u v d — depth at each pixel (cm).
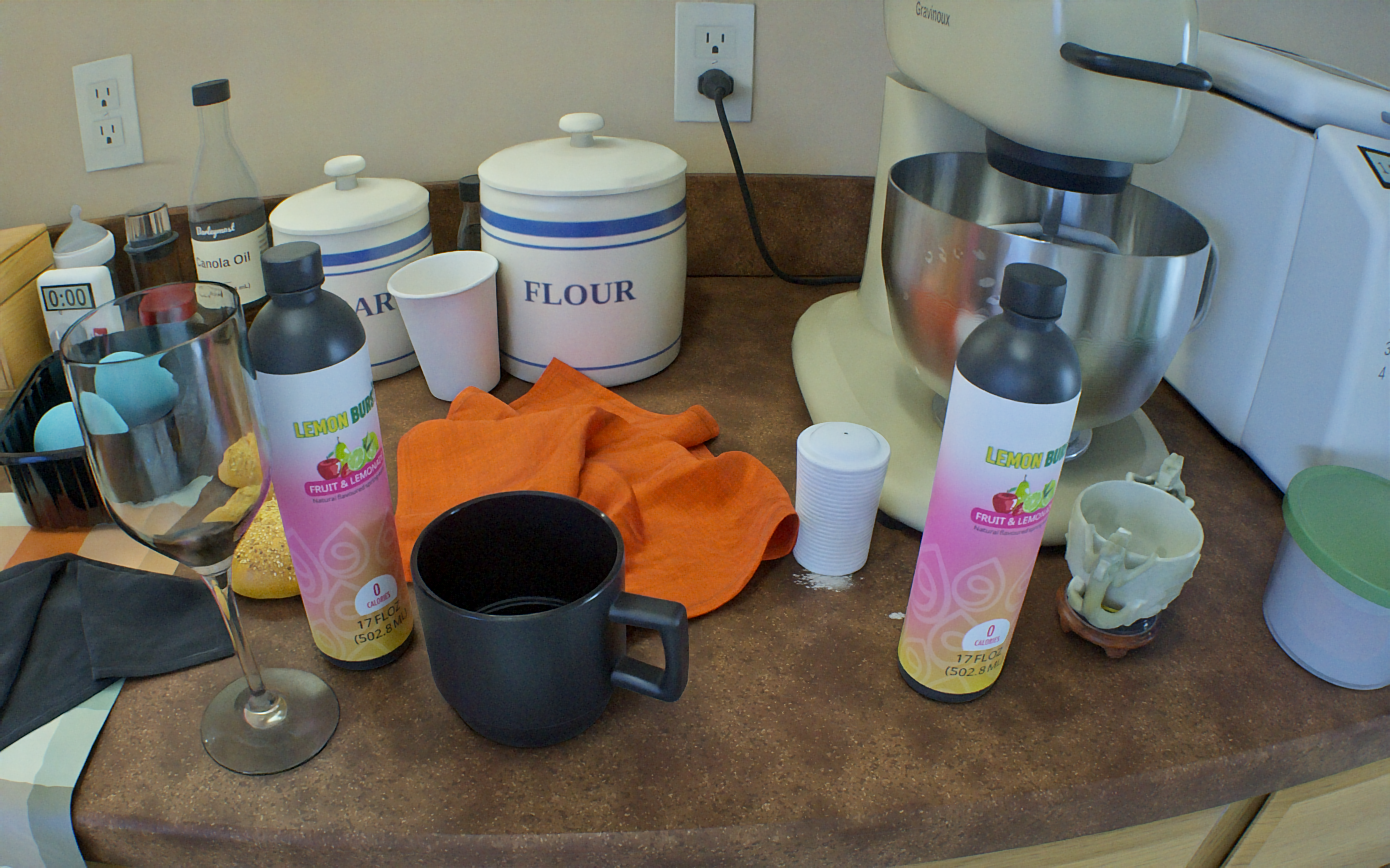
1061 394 34.8
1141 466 55.9
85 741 39.2
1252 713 42.3
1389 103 50.0
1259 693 43.5
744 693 45.0
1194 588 51.2
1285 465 57.2
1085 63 38.9
